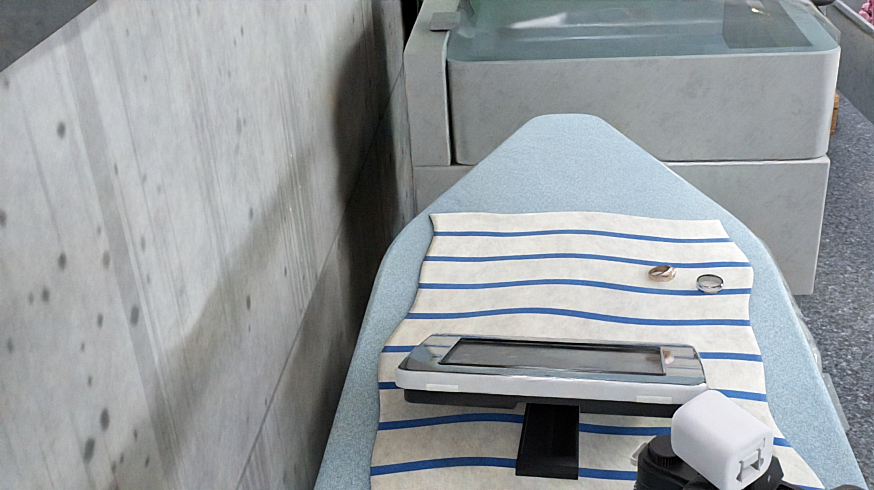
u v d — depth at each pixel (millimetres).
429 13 1610
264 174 1188
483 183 1116
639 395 647
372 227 1910
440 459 706
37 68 662
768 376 771
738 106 1426
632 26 2016
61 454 688
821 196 1480
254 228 1145
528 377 661
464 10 1687
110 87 772
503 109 1460
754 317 845
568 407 725
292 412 1303
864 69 3448
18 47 496
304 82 1389
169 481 881
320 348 1466
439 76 1445
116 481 774
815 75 1395
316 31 1465
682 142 1460
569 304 879
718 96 1422
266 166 1196
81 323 719
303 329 1367
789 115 1426
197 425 953
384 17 2081
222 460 1024
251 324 1129
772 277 901
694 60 1400
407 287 923
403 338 845
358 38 1791
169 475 882
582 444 712
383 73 2060
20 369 636
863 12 3630
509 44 2029
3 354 616
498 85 1443
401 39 2321
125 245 796
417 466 700
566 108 1451
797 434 709
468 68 1435
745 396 749
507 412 749
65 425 694
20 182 639
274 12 1240
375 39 1968
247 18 1127
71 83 709
